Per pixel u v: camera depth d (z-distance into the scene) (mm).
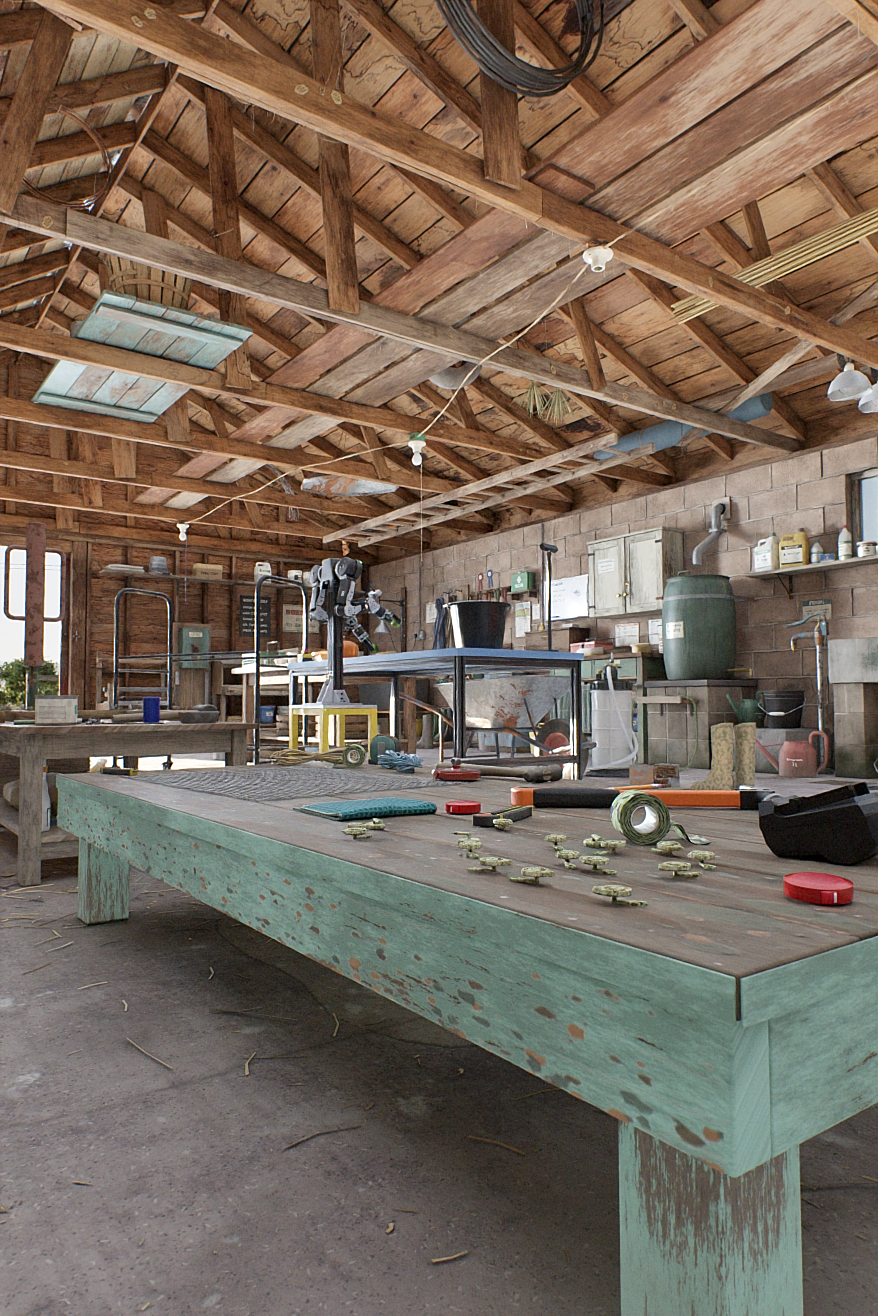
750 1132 498
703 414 5738
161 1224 782
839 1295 685
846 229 3650
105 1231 772
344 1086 1063
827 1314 663
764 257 4156
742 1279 548
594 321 6001
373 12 4247
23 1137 941
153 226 6012
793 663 6292
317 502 8123
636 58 4147
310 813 1211
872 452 5853
